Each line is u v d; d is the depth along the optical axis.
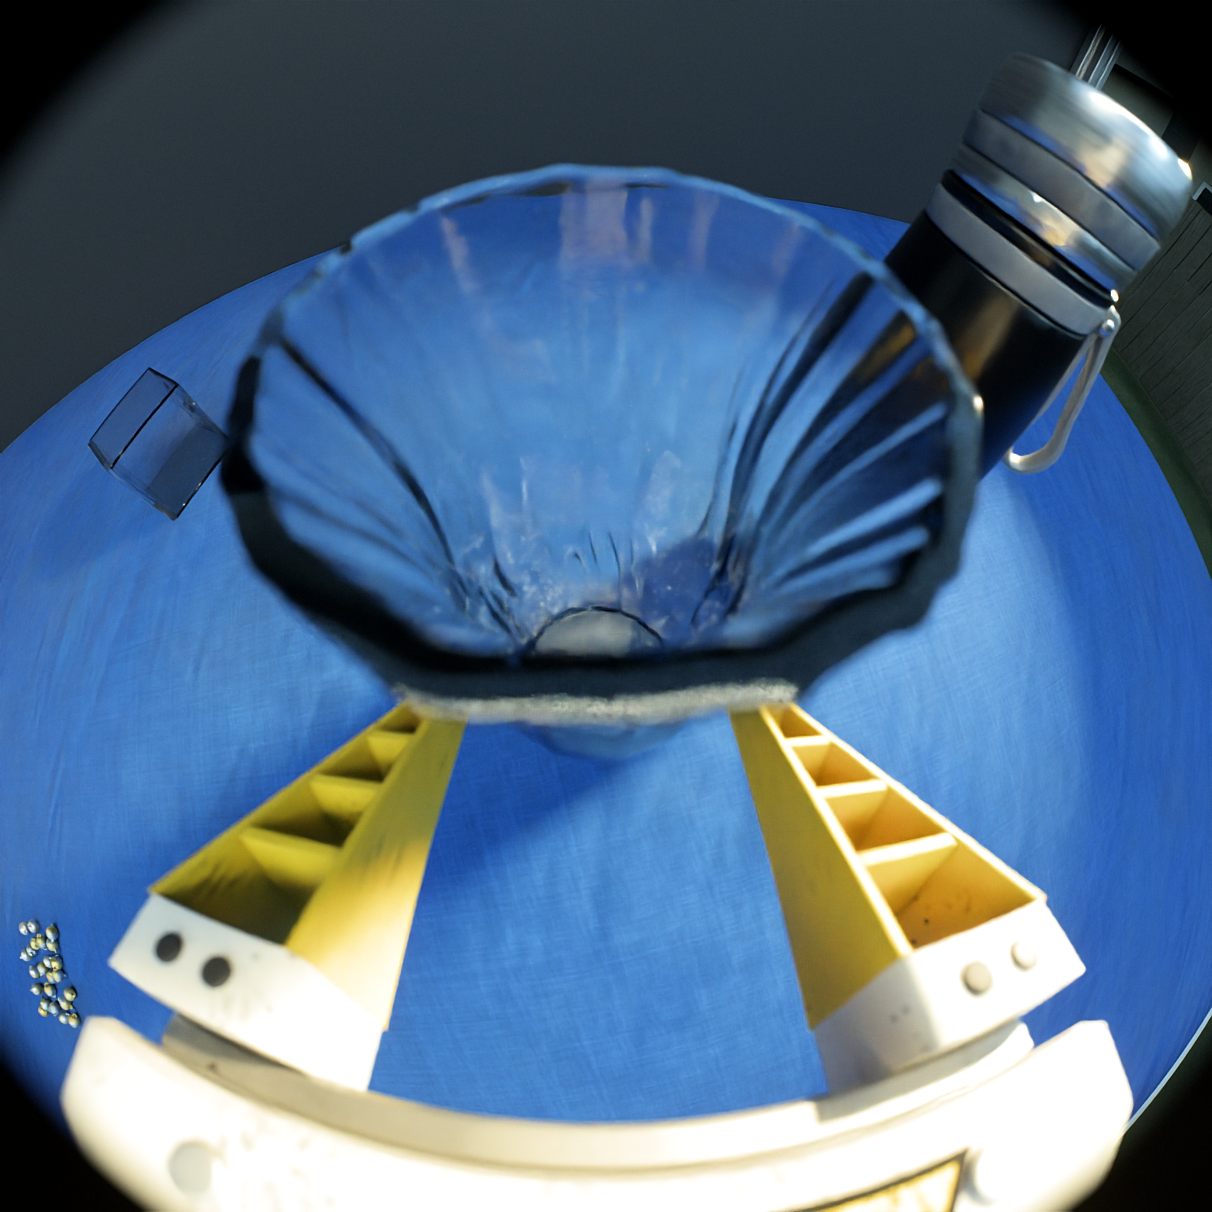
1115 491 0.298
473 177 0.354
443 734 0.090
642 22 0.209
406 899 0.063
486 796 0.203
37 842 0.152
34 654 0.205
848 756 0.073
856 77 0.254
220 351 0.317
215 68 0.123
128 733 0.196
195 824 0.183
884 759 0.212
